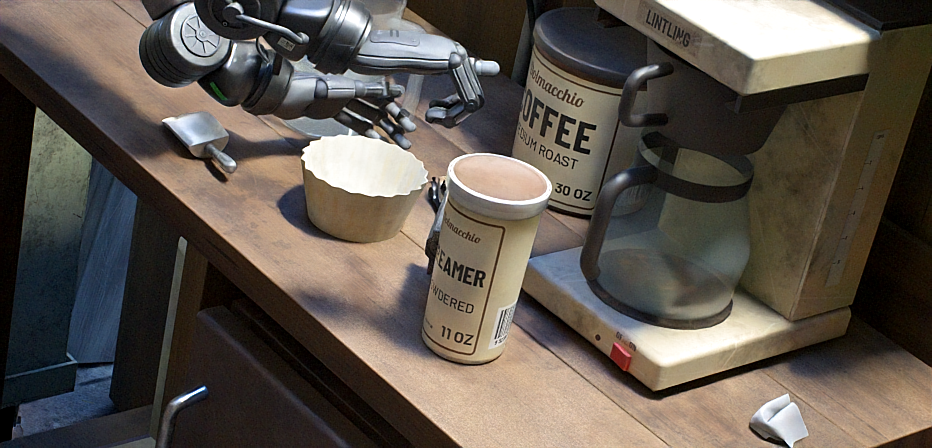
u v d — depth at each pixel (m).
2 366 2.537
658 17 1.746
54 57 2.181
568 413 1.780
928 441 1.893
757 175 1.912
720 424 1.814
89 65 2.181
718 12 1.738
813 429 1.837
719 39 1.699
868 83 1.800
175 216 1.982
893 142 1.871
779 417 1.799
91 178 3.214
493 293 1.780
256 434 1.933
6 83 2.337
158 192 1.999
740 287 1.949
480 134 2.224
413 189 2.005
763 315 1.911
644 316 1.859
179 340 2.053
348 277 1.906
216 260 1.940
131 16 2.313
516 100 2.318
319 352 1.838
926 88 1.969
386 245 1.972
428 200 2.069
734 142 1.788
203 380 1.989
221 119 2.133
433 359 1.813
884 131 1.852
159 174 2.005
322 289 1.879
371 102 2.093
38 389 2.946
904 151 2.001
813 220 1.870
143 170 2.013
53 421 3.201
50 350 2.941
